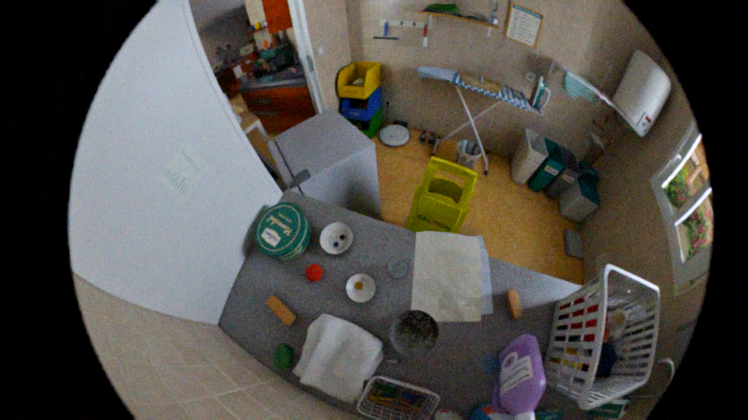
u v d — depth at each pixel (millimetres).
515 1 624
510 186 1881
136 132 133
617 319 376
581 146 1412
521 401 256
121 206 139
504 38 988
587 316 329
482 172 1959
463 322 535
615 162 1100
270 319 535
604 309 268
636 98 421
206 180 394
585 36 506
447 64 1445
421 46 1360
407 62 1560
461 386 441
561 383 294
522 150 1671
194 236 392
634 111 506
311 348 467
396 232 673
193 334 327
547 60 948
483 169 1979
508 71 1246
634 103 467
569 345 354
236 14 2423
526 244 1586
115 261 122
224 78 3301
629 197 894
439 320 541
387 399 414
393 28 1255
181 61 157
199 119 299
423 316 517
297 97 1643
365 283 591
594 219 1427
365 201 1272
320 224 689
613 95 734
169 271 307
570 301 443
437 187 1003
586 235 1525
